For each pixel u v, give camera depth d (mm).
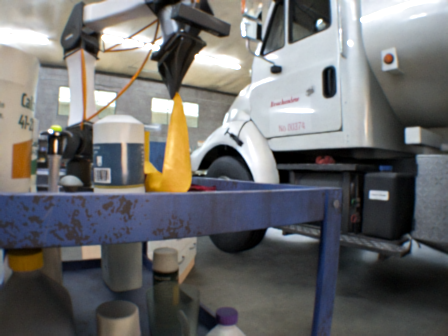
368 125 1900
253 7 2280
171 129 545
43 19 6946
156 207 262
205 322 696
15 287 286
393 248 1489
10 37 7451
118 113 11686
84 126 612
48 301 296
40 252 322
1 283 694
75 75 638
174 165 526
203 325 682
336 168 1920
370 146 1915
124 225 245
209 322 679
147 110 12395
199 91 13820
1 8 6028
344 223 1885
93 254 1448
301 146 2362
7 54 226
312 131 2250
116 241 241
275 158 3175
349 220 1874
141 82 12230
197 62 10813
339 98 2023
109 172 467
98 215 233
